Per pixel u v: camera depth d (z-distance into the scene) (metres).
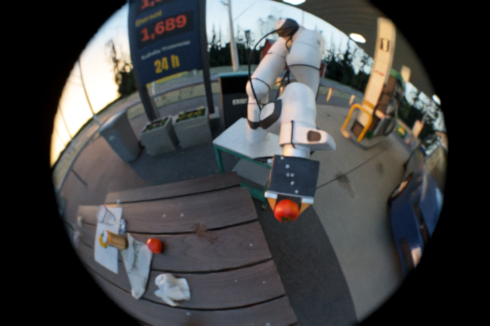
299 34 0.209
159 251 0.236
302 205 0.236
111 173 1.231
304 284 0.541
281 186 0.238
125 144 1.201
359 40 1.359
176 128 1.421
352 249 0.666
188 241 0.300
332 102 4.015
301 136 0.213
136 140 1.516
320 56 0.222
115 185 1.085
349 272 0.495
